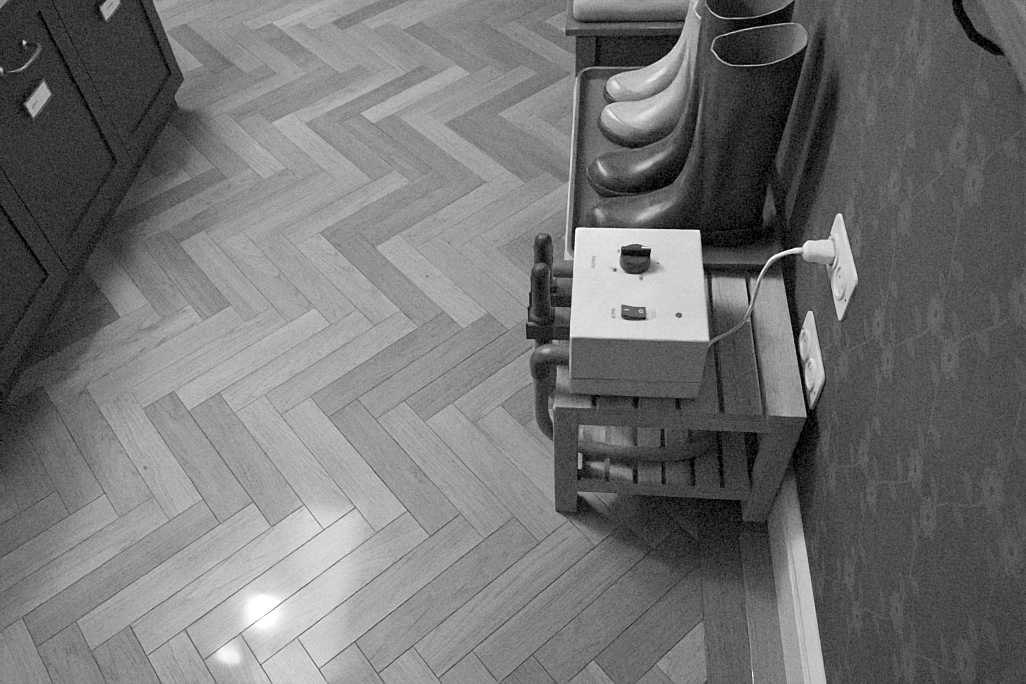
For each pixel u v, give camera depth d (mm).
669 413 1227
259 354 1791
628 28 1744
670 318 1151
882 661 937
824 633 1162
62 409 1728
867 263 1035
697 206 1372
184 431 1673
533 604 1399
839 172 1166
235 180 2182
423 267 1931
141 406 1720
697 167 1321
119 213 2125
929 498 826
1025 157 664
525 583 1424
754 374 1256
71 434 1685
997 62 716
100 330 1866
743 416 1215
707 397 1234
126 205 2143
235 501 1562
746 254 1415
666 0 1724
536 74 2413
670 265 1216
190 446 1649
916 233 882
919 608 841
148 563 1491
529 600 1404
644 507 1502
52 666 1382
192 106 2415
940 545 796
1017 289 670
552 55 2471
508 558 1455
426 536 1492
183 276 1961
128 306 1909
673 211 1381
